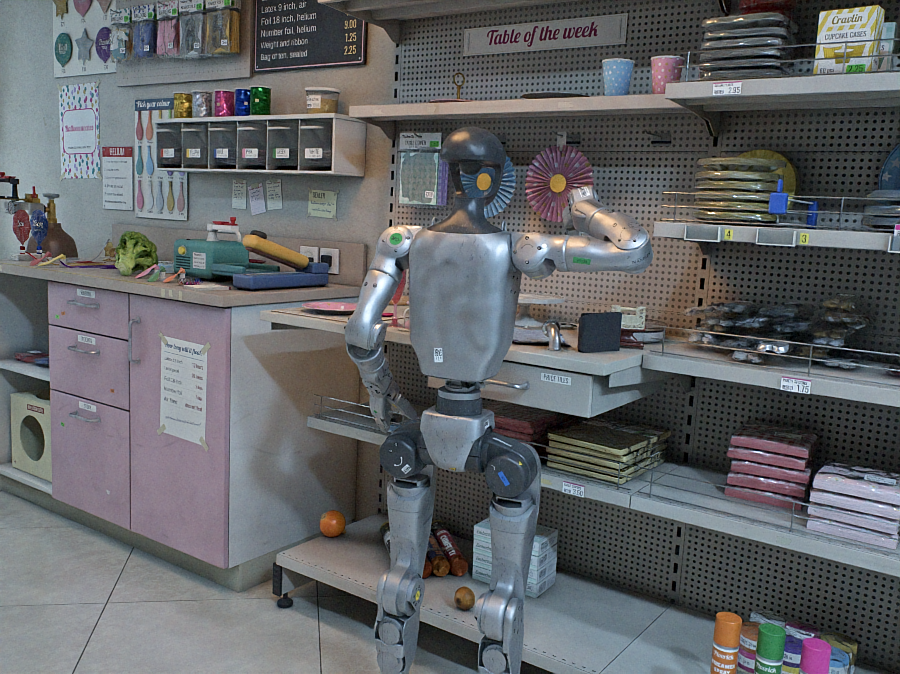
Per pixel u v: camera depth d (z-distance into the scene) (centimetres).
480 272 158.4
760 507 174.7
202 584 258.8
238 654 219.9
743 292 205.2
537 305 238.4
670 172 213.0
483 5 224.7
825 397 196.7
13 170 403.5
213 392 243.3
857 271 190.3
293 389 262.6
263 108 286.1
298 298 258.0
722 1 196.4
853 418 193.6
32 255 317.9
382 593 178.0
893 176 180.9
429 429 167.8
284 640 228.1
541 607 217.4
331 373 275.9
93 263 319.3
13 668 208.4
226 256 273.3
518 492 164.7
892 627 193.0
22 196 401.0
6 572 260.4
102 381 274.8
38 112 386.6
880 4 182.9
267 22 296.3
